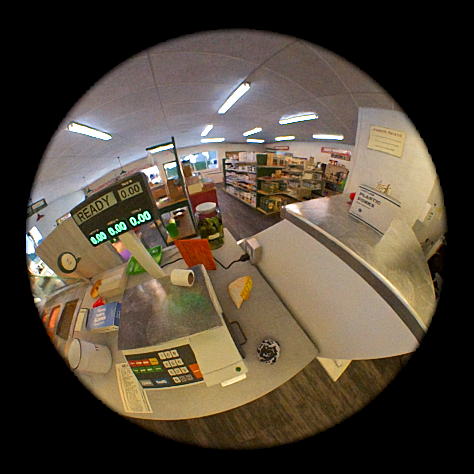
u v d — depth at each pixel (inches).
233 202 143.04
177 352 7.41
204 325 9.10
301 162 110.31
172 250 26.41
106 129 25.53
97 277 17.90
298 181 138.52
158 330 8.09
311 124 71.85
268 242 15.53
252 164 113.04
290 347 9.90
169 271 21.22
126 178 5.92
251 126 108.42
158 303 10.61
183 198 66.78
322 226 7.66
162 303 10.68
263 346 9.88
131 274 18.76
